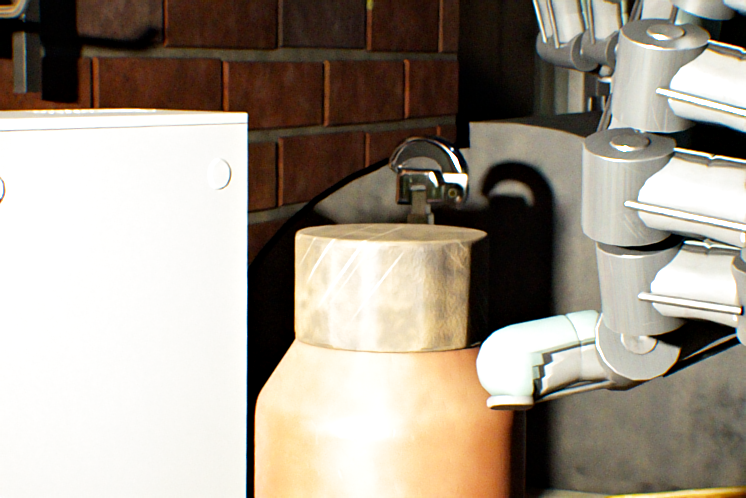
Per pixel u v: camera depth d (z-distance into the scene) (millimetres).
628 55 364
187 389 681
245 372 709
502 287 1257
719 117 361
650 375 407
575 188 1231
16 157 601
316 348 491
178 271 672
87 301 633
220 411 698
